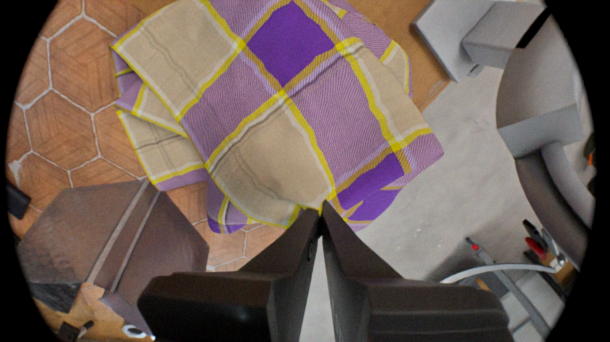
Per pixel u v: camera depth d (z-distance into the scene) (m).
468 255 1.858
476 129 1.293
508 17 0.163
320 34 0.127
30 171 0.190
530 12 0.147
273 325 0.053
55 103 0.171
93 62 0.164
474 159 1.392
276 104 0.134
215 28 0.143
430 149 0.118
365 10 0.183
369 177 0.125
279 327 0.060
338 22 0.128
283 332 0.064
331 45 0.126
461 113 1.229
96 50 0.161
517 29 0.152
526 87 0.130
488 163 1.428
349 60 0.127
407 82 0.193
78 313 0.291
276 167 0.119
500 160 1.435
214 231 0.232
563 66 0.114
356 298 0.058
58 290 0.250
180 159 0.207
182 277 0.051
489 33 0.172
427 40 0.192
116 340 0.329
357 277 0.068
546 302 1.988
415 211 1.507
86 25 0.151
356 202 0.129
